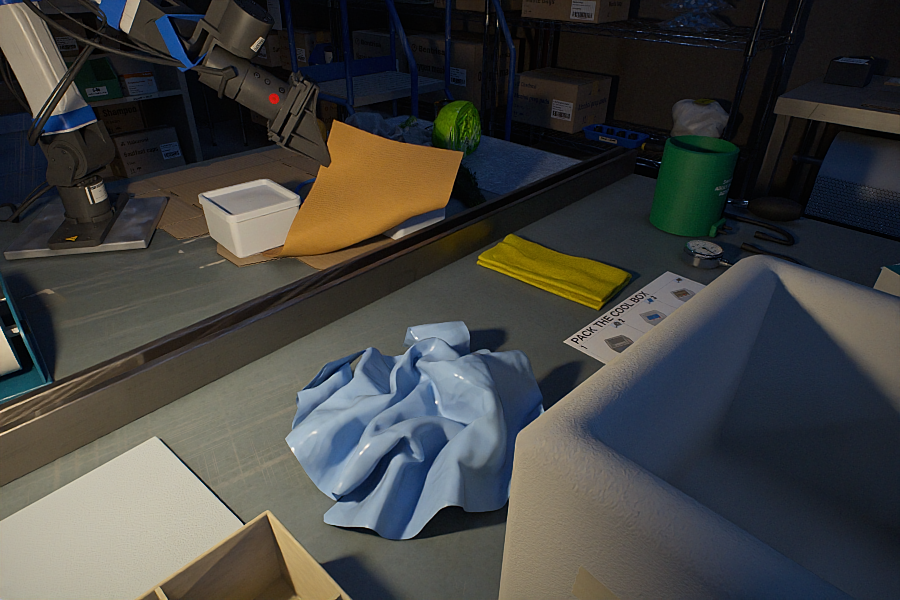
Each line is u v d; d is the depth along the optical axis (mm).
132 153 2816
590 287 765
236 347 607
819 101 1672
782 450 460
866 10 2044
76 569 409
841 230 971
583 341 676
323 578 340
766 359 442
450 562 428
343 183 852
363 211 820
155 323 693
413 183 830
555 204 1006
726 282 397
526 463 271
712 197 898
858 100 1694
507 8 2533
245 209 826
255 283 780
